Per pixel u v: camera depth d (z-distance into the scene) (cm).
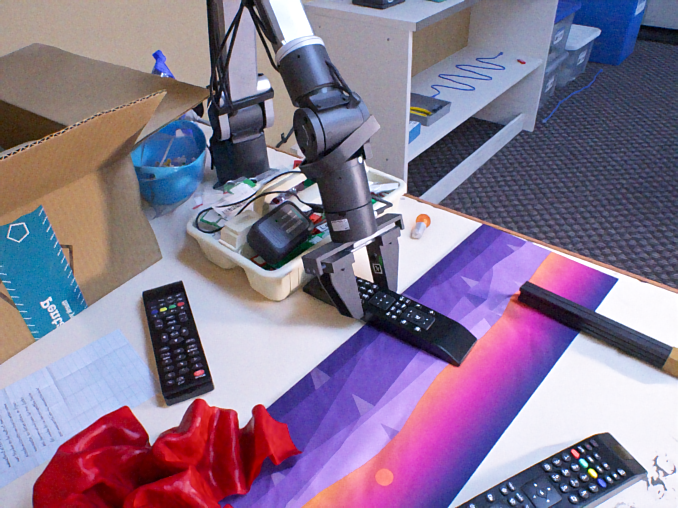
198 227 72.8
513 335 62.9
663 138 257.6
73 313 68.6
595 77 322.6
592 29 317.1
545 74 265.9
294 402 56.7
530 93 259.4
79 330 67.0
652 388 56.7
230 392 58.5
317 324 66.1
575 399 56.0
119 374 61.1
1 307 60.7
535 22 241.5
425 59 240.5
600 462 48.2
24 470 52.2
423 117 194.3
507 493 45.7
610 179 230.2
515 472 49.9
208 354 63.0
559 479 46.6
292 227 67.9
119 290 72.7
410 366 59.9
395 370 59.6
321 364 60.7
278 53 58.5
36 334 65.3
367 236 61.5
